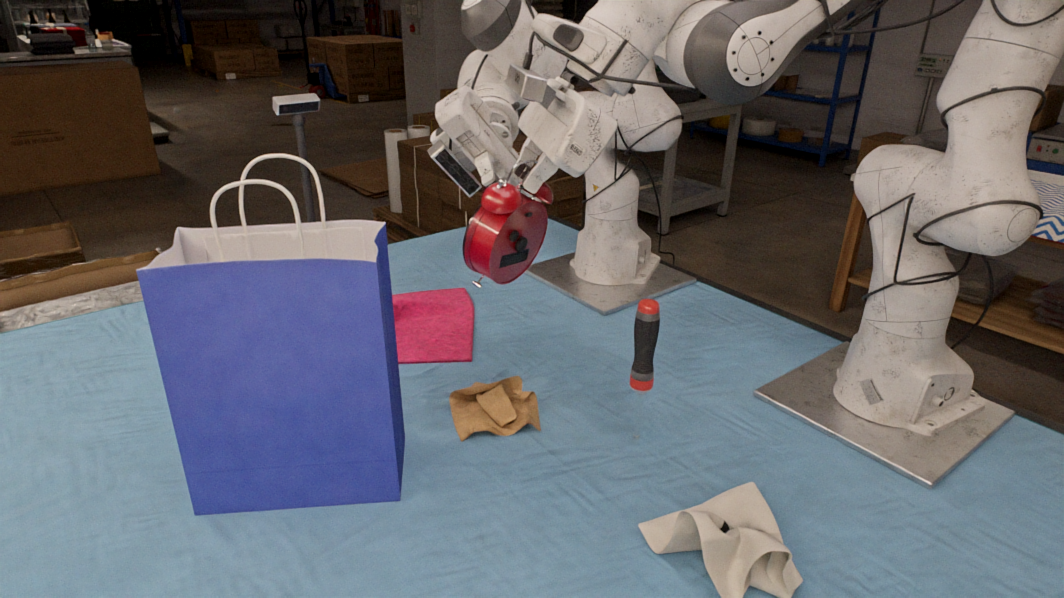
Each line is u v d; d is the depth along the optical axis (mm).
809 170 5951
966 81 853
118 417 1021
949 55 5419
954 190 849
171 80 10359
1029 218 814
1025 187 815
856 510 862
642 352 902
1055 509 868
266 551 789
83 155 5207
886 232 960
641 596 738
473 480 904
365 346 773
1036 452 973
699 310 1375
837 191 5370
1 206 4771
